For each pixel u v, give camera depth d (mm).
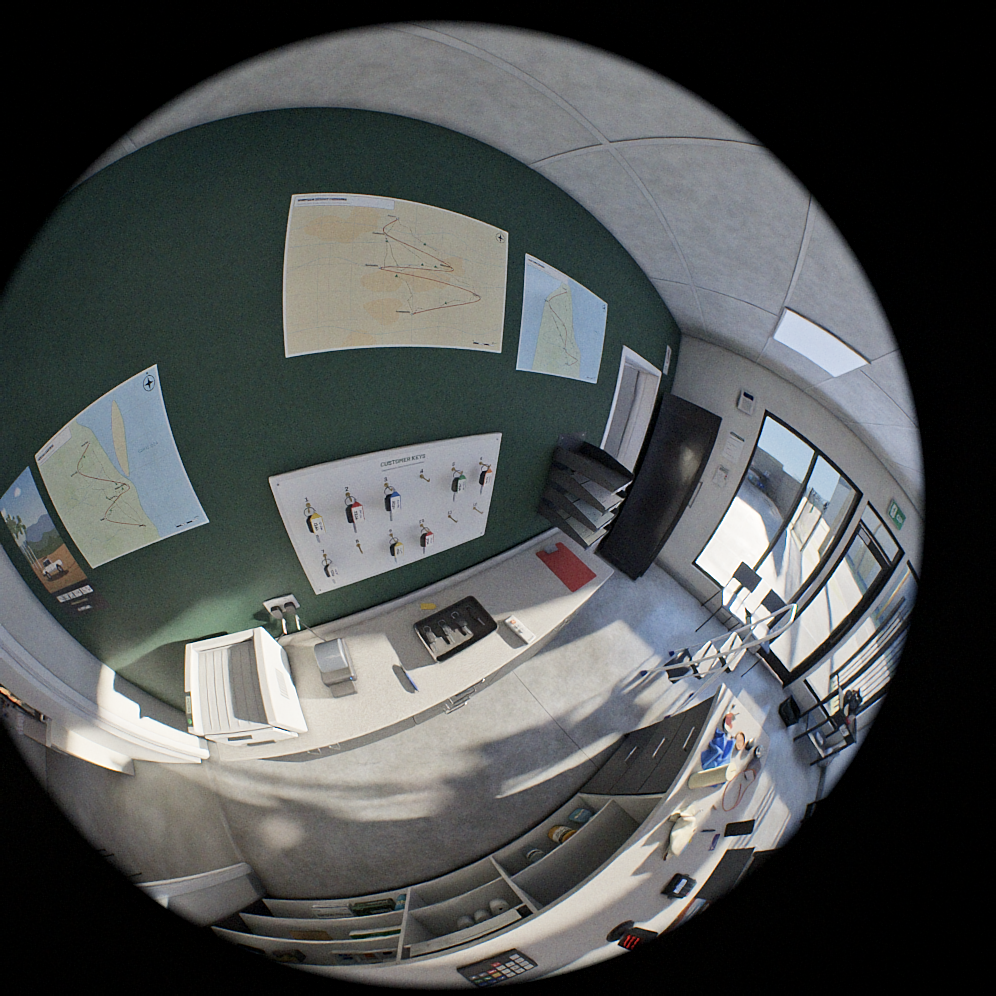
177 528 424
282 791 621
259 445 476
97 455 195
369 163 169
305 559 683
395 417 622
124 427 235
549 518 1200
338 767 887
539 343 702
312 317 389
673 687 1115
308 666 765
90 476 190
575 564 1268
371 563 831
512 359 693
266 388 422
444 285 471
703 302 597
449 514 897
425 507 821
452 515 908
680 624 1617
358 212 269
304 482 569
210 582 545
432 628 963
